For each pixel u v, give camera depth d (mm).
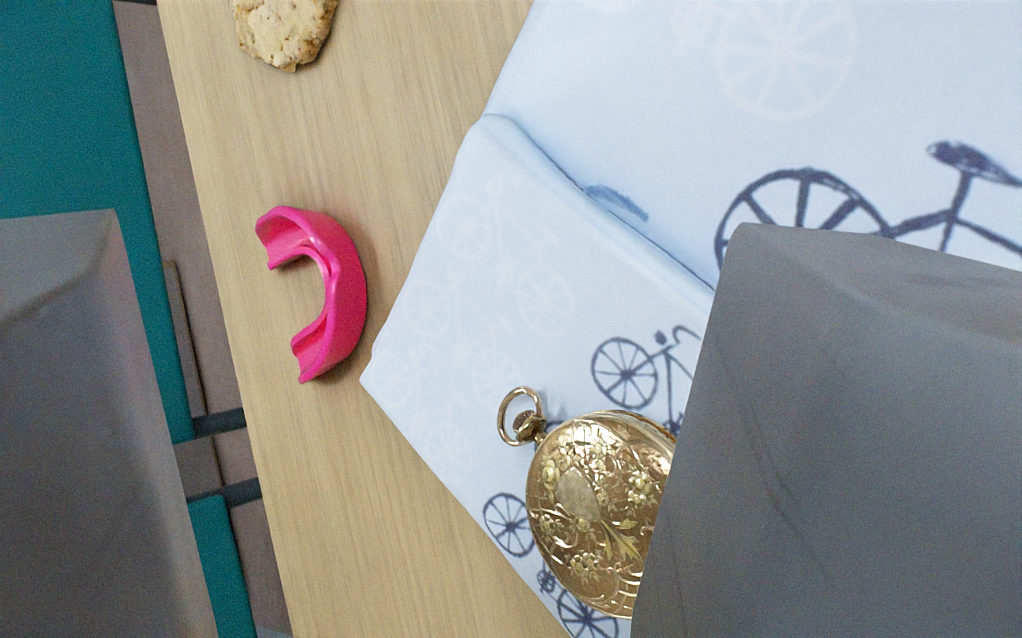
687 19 147
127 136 619
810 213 141
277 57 255
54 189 584
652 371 163
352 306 244
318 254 253
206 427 657
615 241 163
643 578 87
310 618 315
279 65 257
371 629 282
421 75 218
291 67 260
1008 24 112
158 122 1977
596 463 162
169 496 53
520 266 183
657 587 79
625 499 157
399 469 254
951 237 124
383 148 235
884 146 128
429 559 250
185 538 62
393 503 259
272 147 280
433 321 208
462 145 187
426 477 244
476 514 204
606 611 165
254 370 316
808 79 134
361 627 287
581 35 164
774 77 138
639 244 160
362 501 273
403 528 258
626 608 160
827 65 131
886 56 124
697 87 149
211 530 599
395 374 222
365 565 278
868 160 131
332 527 291
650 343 161
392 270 241
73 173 593
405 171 229
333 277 238
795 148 139
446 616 248
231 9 269
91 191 600
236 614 599
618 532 159
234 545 609
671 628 70
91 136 603
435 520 244
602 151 170
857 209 134
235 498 632
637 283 160
